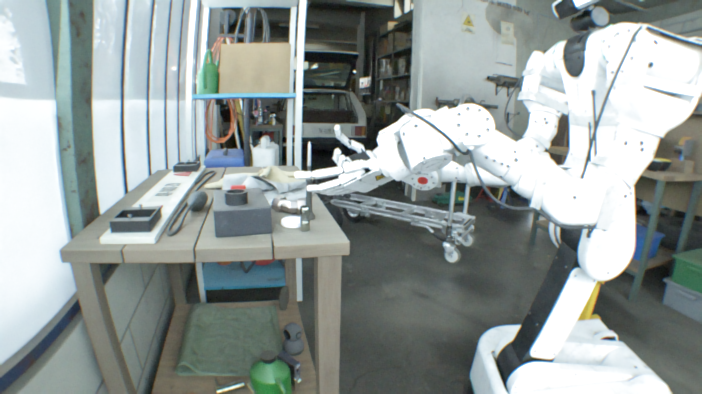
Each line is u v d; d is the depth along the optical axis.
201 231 0.752
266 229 0.753
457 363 1.492
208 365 1.147
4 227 0.498
